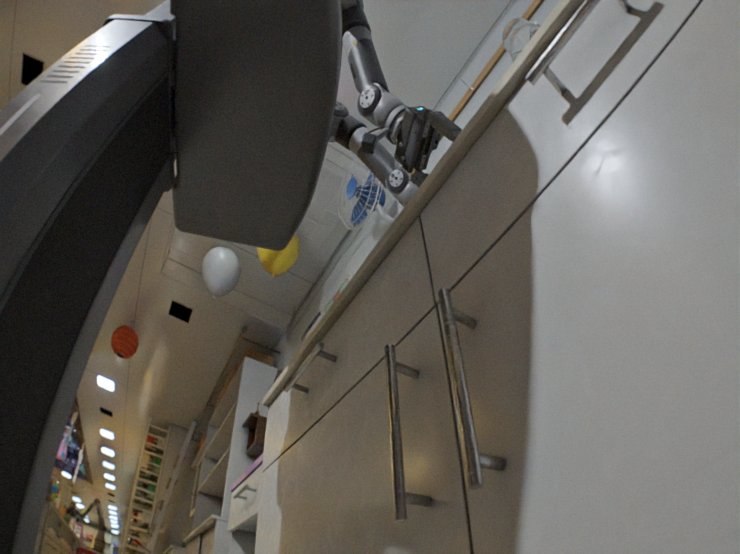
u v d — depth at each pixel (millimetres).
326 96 501
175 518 3600
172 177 558
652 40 246
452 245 444
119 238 399
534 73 330
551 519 224
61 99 251
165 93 456
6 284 197
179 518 3627
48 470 260
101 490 6855
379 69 730
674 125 218
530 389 283
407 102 1852
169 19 448
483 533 270
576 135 313
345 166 2091
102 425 4398
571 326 267
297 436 677
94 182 316
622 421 205
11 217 195
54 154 238
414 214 544
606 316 241
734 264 159
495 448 294
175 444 4068
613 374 222
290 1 414
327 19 432
